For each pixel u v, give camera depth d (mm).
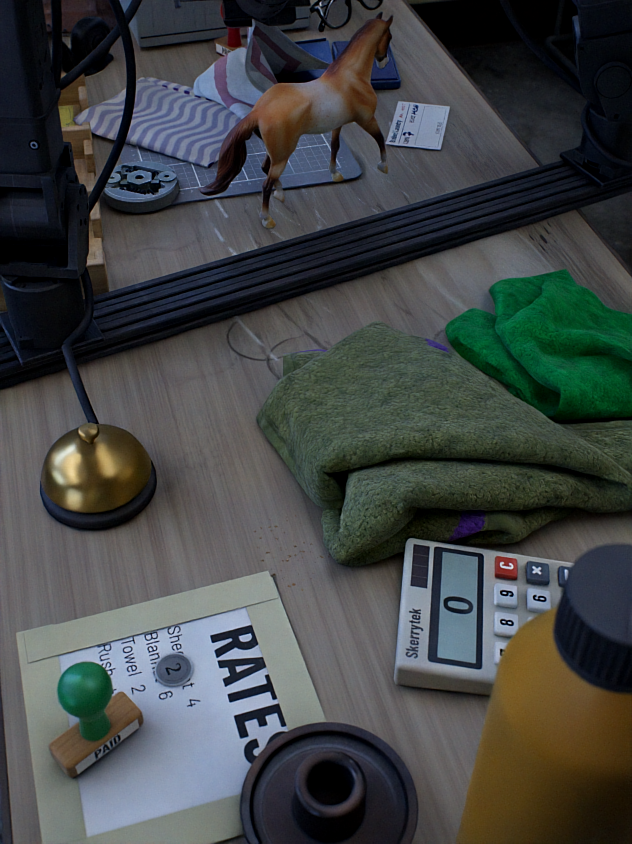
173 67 1271
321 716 643
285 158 980
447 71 1273
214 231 1020
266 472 791
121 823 593
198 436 818
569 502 740
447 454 729
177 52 1300
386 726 641
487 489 720
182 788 609
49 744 608
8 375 851
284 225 1030
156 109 1182
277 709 646
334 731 619
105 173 837
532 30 3439
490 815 472
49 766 617
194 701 650
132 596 708
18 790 608
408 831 576
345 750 615
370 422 756
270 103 955
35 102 736
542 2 3380
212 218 1037
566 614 391
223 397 850
